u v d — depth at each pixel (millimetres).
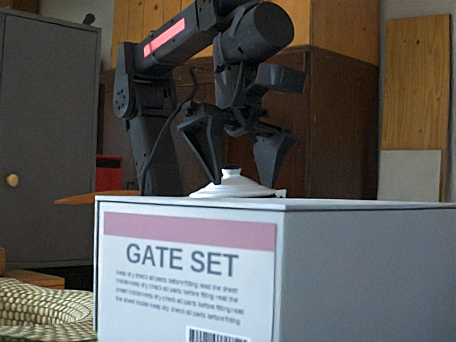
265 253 378
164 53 1063
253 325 381
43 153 2257
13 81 2167
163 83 1191
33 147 2227
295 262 378
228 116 897
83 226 2379
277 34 882
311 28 2948
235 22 901
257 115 929
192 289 411
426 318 497
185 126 878
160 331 426
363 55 3268
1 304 814
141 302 438
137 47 1130
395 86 3290
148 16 3560
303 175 2936
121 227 452
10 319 809
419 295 488
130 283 445
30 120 2218
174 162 1103
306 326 386
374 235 439
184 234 416
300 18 2972
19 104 2186
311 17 2949
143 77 1140
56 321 783
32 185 2225
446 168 3159
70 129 2338
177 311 418
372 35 3335
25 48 2199
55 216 2292
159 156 1093
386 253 451
